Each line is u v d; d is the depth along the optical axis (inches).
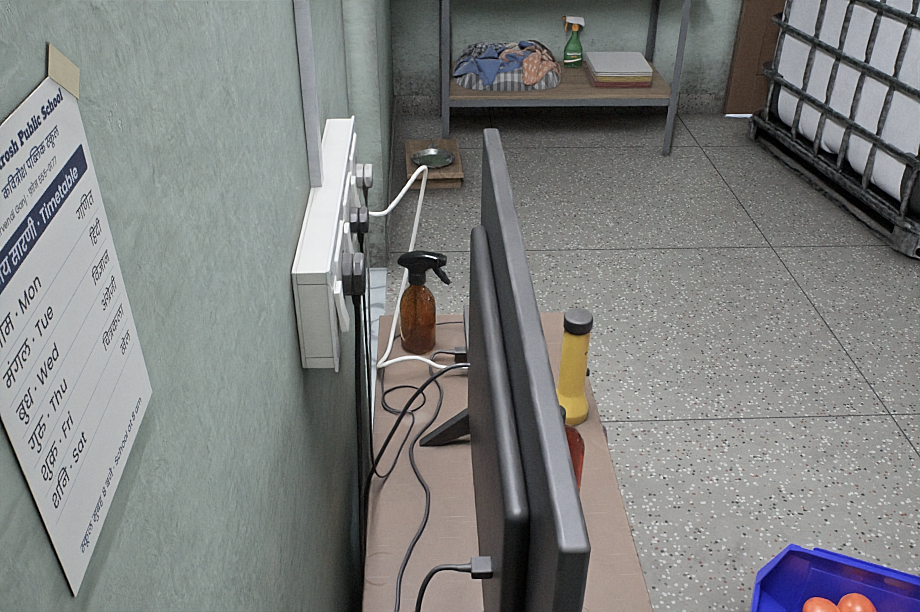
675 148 146.46
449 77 144.93
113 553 12.73
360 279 33.86
